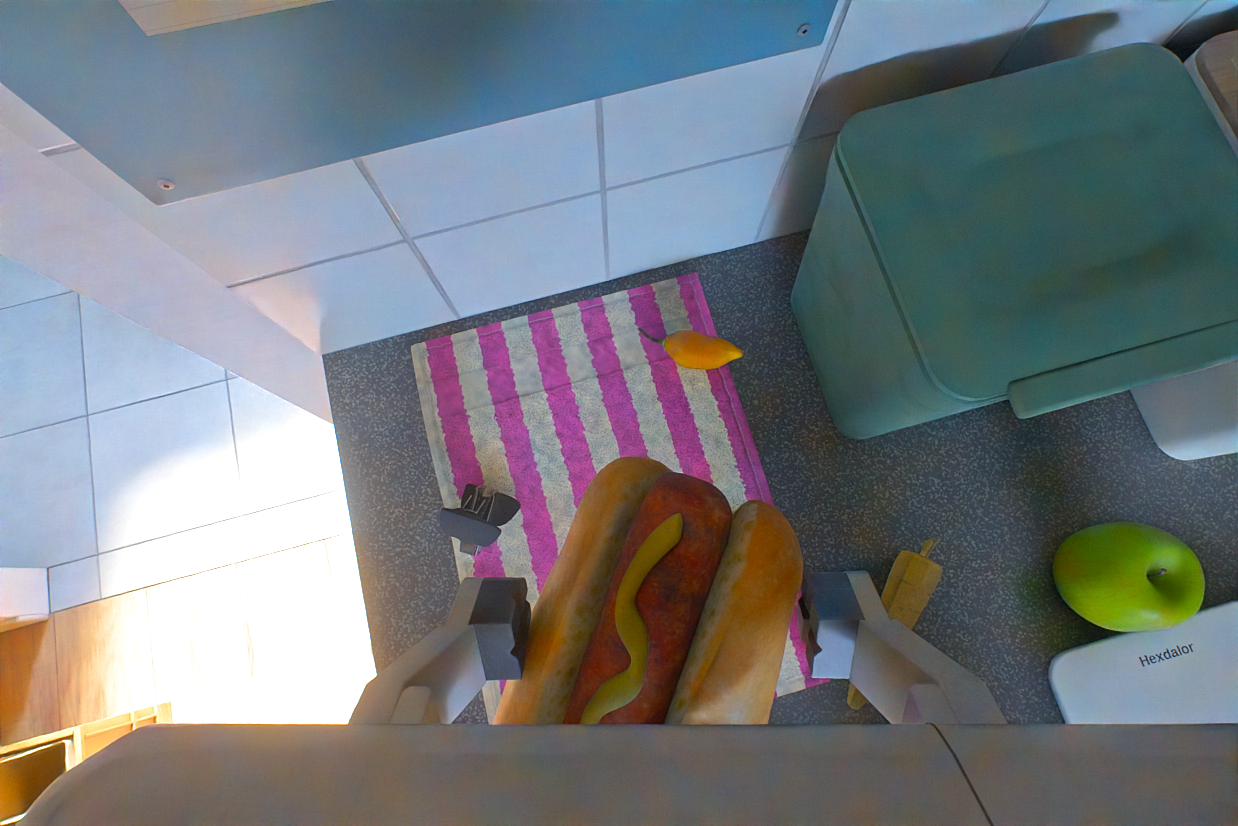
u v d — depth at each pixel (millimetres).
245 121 279
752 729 101
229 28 238
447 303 502
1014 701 456
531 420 508
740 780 93
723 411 506
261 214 347
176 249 356
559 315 529
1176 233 328
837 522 489
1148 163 338
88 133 264
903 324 331
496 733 103
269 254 383
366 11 245
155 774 100
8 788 1135
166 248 365
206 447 1450
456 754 99
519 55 284
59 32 223
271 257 386
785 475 498
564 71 300
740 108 370
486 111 311
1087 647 447
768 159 428
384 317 496
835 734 99
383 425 514
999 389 311
